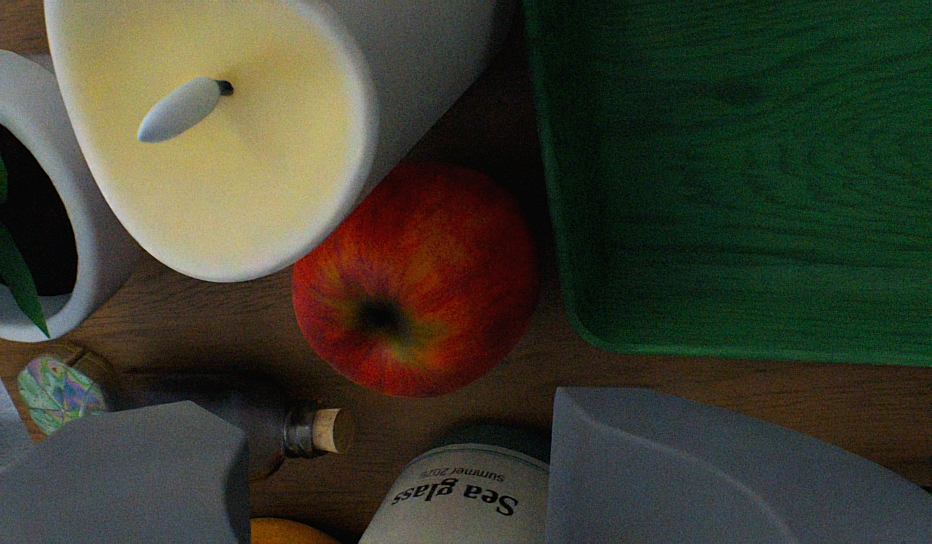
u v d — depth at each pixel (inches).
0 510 3.22
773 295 11.08
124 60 8.36
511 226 10.77
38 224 12.05
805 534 3.07
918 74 9.68
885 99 9.90
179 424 4.38
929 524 3.14
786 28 9.89
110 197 8.73
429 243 10.20
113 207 8.74
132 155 8.69
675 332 11.02
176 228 8.57
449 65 9.11
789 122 10.33
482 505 12.05
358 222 10.50
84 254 11.43
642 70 10.59
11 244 11.65
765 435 4.12
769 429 4.25
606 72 10.67
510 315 10.60
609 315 11.35
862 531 3.09
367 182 8.06
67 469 3.70
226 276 8.37
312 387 14.59
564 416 5.06
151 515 3.14
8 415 34.29
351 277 10.43
